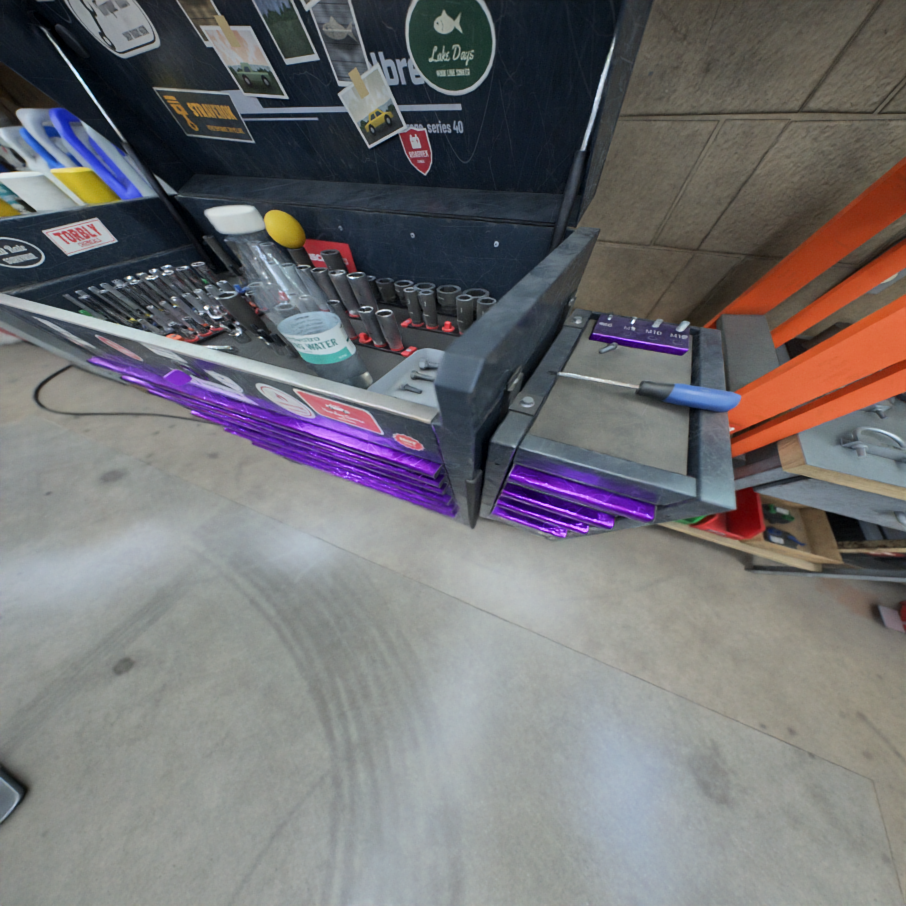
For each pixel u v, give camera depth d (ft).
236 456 4.556
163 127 1.493
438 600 3.179
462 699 2.637
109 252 1.602
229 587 3.281
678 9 1.183
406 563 3.445
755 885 1.991
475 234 1.290
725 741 2.449
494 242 1.292
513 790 2.279
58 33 1.191
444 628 3.004
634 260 2.067
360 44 0.943
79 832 2.158
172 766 2.375
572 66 0.848
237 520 3.829
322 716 2.568
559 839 2.123
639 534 3.664
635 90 1.401
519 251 1.289
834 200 1.492
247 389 1.157
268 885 2.004
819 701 2.612
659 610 3.100
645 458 0.854
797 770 2.338
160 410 5.291
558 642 2.918
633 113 1.467
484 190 1.284
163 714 2.584
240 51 1.063
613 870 2.034
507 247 1.292
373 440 1.184
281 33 0.978
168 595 3.230
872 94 1.200
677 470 0.824
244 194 1.585
